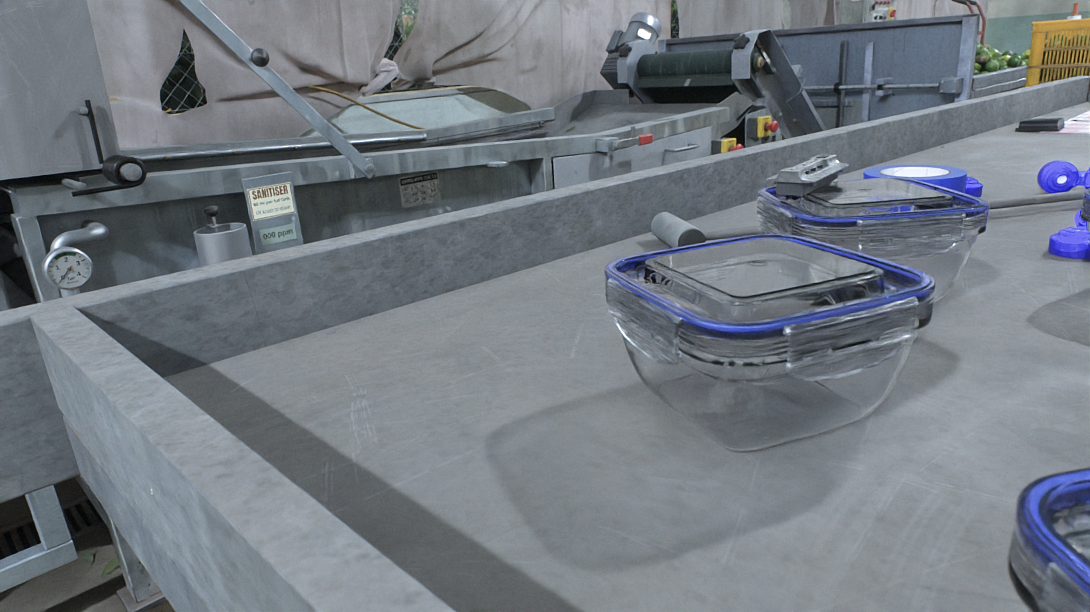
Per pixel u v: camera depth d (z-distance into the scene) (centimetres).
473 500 36.4
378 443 42.6
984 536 31.1
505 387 48.8
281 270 58.9
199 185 127.3
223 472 27.0
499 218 72.5
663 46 393.9
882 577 29.2
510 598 29.5
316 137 227.3
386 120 327.3
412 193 165.2
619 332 57.0
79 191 106.0
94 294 52.1
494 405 46.3
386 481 38.6
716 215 94.5
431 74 333.7
